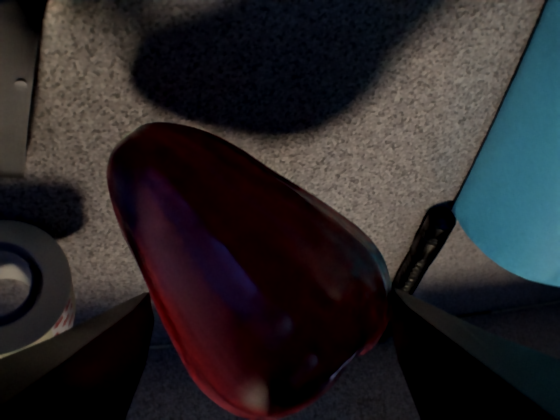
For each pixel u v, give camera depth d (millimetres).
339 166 206
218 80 155
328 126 185
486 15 159
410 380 121
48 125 149
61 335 101
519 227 215
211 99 160
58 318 159
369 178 218
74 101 145
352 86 172
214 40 142
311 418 307
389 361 358
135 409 270
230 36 143
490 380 83
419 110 191
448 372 100
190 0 130
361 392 333
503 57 178
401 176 224
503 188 213
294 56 155
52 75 135
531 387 75
